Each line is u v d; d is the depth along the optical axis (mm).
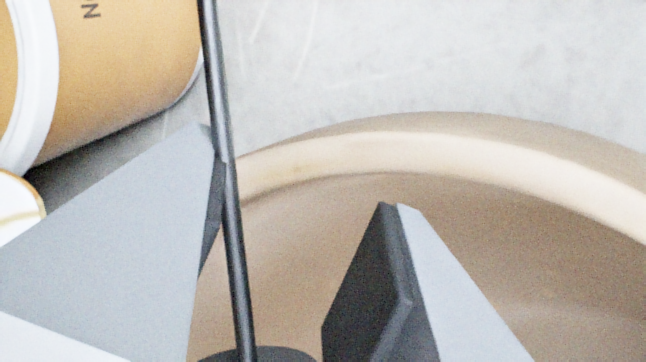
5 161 439
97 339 105
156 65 492
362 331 158
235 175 167
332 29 498
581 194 328
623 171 334
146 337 109
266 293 452
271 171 368
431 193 405
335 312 178
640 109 451
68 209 128
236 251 169
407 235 166
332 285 460
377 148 351
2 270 109
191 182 151
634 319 455
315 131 377
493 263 455
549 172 331
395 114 379
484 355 138
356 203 413
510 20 465
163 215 137
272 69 514
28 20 423
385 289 156
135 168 147
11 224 411
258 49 515
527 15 462
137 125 550
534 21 461
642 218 322
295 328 471
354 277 175
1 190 423
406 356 144
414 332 145
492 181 339
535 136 347
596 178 327
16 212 415
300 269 448
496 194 396
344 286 178
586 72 457
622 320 459
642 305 445
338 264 451
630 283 436
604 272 438
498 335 146
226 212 168
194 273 126
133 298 115
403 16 484
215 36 163
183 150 161
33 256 114
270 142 522
